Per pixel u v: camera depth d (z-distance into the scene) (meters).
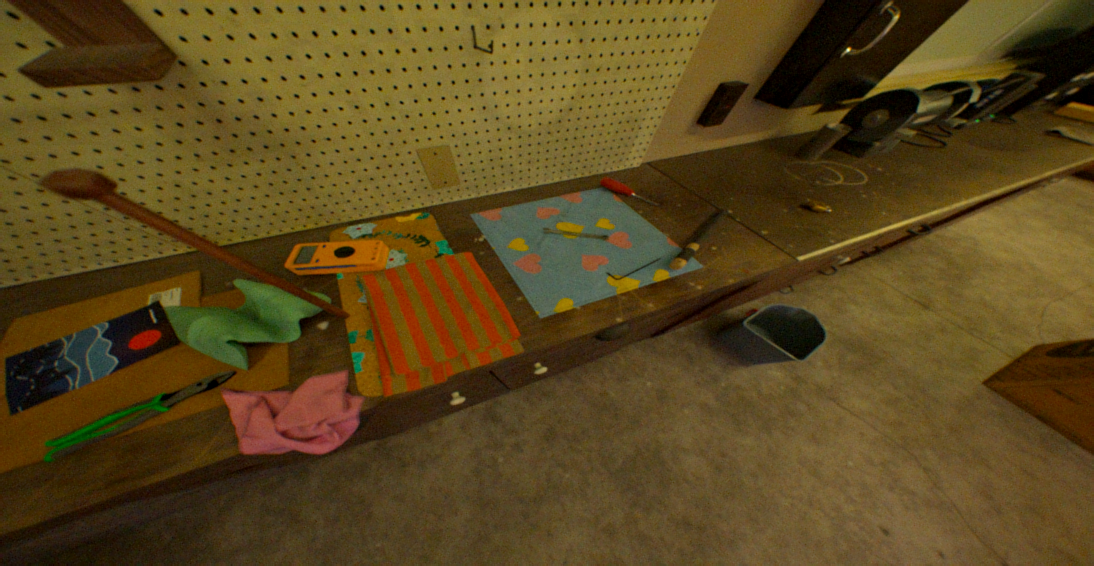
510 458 1.090
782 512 1.009
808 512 1.011
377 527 0.954
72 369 0.419
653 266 0.593
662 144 0.828
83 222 0.464
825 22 0.609
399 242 0.614
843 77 0.696
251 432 0.369
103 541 0.914
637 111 0.661
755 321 1.475
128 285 0.527
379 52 0.417
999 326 1.540
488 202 0.720
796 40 0.659
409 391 0.420
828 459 1.117
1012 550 0.962
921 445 1.158
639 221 0.686
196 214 0.517
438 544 0.931
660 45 0.538
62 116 0.352
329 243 0.556
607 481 1.052
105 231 0.488
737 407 1.233
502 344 0.463
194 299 0.502
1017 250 1.942
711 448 1.130
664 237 0.652
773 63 0.702
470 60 0.451
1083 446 1.164
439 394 0.545
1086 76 1.102
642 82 0.596
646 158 0.860
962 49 1.032
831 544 0.959
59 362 0.425
